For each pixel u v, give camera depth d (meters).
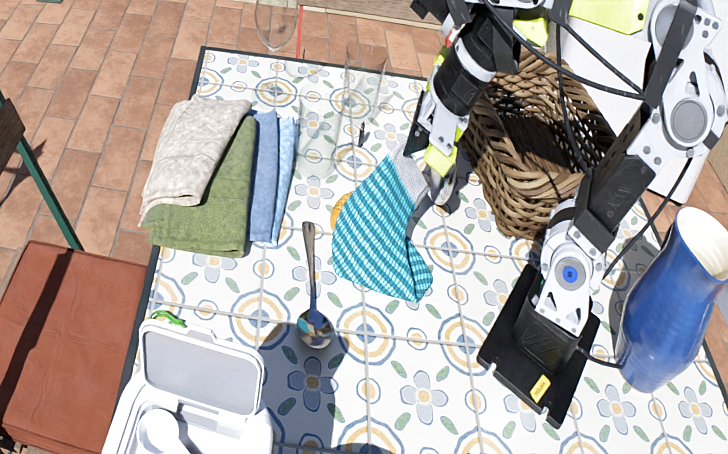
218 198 0.807
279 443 0.604
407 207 0.748
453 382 0.650
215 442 0.450
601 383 0.634
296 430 0.614
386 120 0.997
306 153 0.932
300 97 1.035
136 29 2.729
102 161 2.096
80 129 2.217
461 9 0.569
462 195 0.871
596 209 0.547
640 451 0.565
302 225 0.822
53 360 0.957
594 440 0.583
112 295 1.055
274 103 1.021
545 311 0.622
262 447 0.431
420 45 2.713
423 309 0.725
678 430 0.577
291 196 0.865
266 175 0.851
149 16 2.816
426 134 0.672
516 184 0.754
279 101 1.026
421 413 0.624
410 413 0.625
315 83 1.067
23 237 1.838
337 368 0.668
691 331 0.541
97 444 0.860
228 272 0.766
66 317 1.019
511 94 0.996
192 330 0.415
